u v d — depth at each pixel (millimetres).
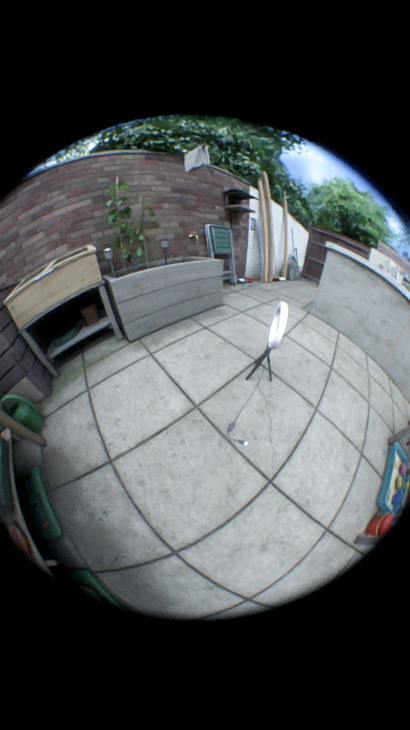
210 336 983
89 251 482
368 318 696
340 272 753
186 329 1052
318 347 899
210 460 470
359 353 853
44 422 524
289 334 1005
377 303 522
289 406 596
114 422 577
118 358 868
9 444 196
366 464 261
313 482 332
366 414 454
